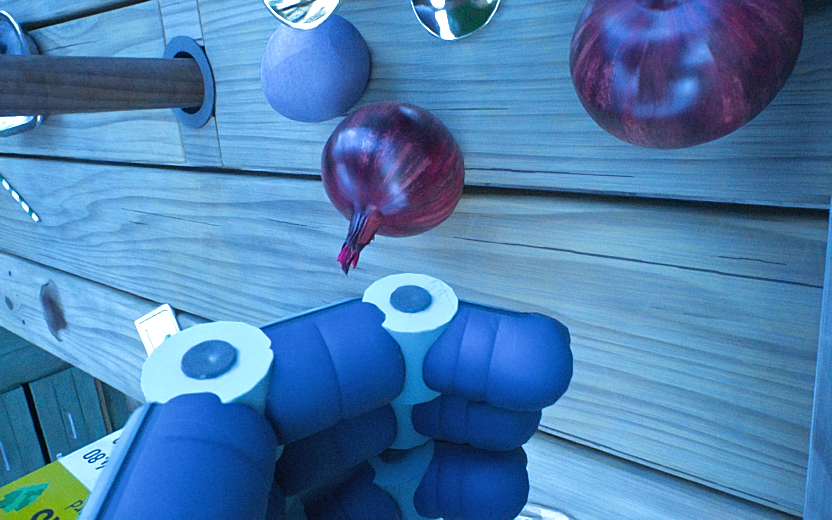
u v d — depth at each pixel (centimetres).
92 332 71.3
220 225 47.8
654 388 28.5
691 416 27.8
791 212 24.5
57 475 28.4
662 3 17.5
